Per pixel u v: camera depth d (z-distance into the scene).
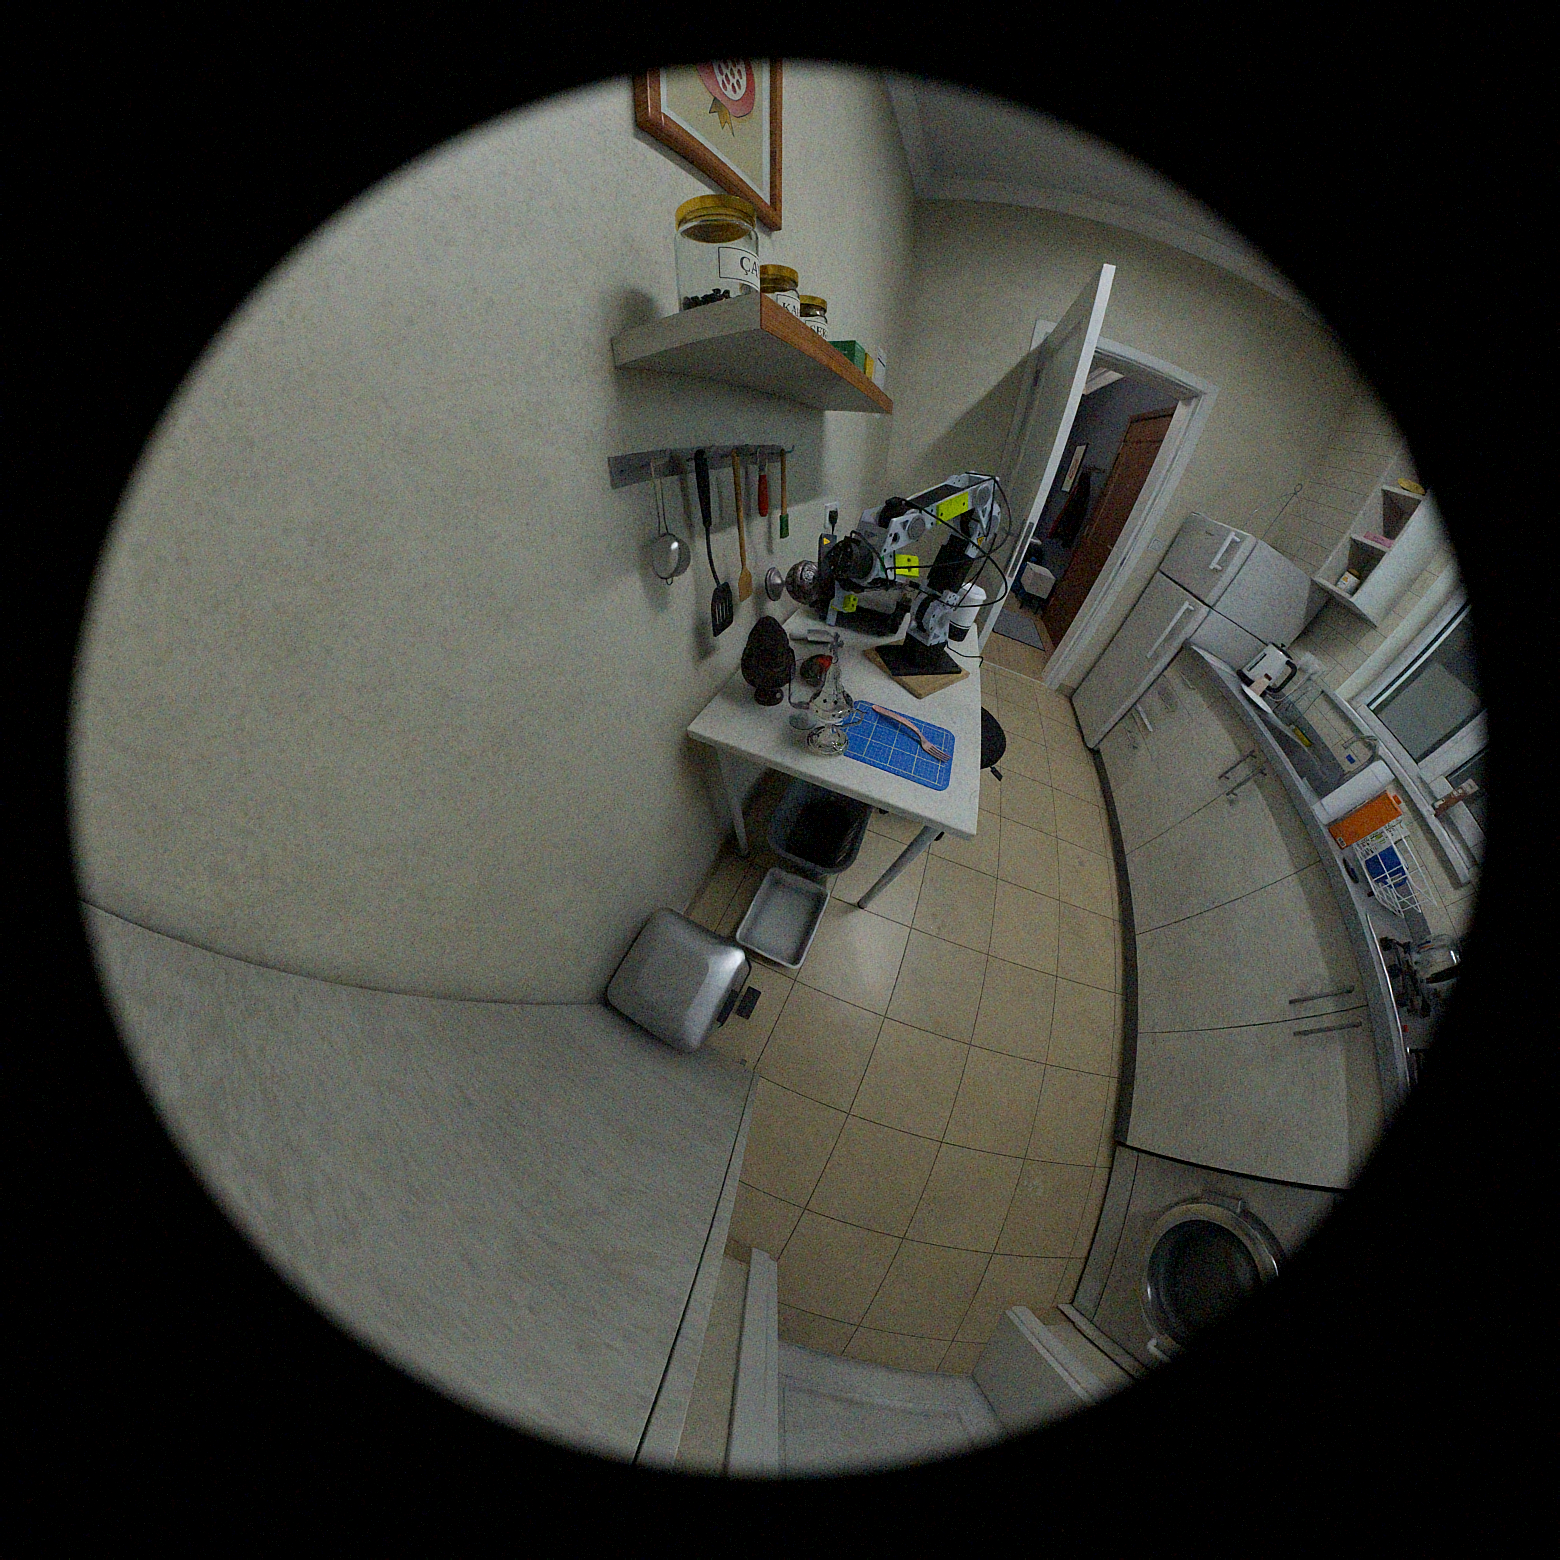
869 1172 0.587
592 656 0.406
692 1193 0.201
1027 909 1.081
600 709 0.457
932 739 0.632
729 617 0.620
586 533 0.315
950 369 0.955
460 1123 0.135
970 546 0.523
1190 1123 0.301
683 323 0.171
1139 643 1.219
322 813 0.149
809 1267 0.400
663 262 0.157
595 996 0.666
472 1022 0.273
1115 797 1.269
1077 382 0.468
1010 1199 0.462
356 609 0.141
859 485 1.186
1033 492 0.839
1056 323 0.559
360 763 0.177
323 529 0.095
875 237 0.353
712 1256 0.126
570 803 0.458
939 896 1.142
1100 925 0.998
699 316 0.164
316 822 0.145
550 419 0.203
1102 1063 0.674
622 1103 0.315
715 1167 0.262
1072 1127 0.565
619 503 0.333
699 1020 0.586
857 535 0.477
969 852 1.252
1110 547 1.538
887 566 0.481
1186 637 0.903
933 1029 0.852
